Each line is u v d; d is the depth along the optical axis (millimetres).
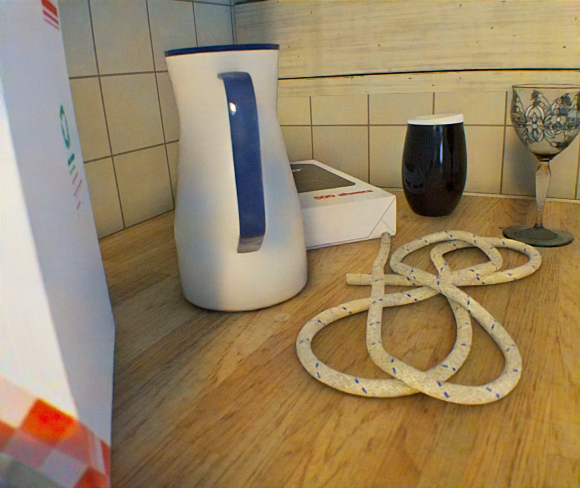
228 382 348
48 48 283
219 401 329
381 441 284
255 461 276
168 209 789
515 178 749
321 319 406
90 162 647
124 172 701
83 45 616
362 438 288
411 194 671
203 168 418
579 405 297
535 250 516
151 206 755
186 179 430
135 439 298
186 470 272
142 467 275
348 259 552
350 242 604
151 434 301
